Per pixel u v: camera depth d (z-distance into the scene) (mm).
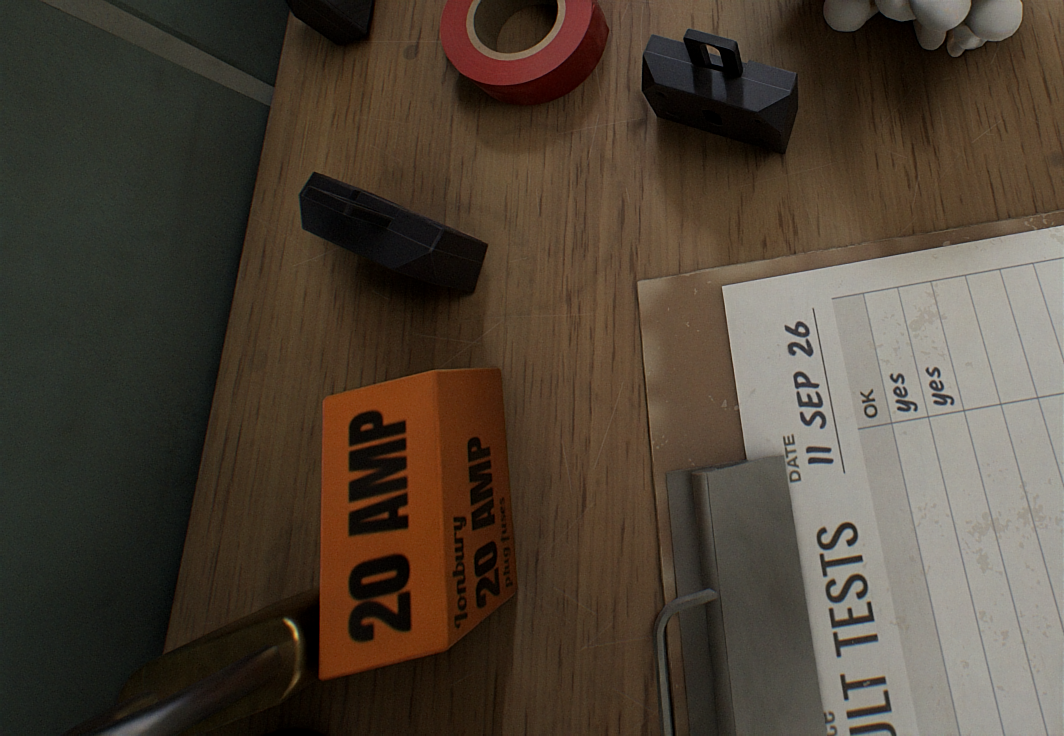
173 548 201
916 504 184
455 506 167
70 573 173
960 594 176
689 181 227
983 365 195
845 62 238
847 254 211
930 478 186
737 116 205
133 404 193
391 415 169
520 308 216
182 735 147
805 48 242
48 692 165
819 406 194
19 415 165
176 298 210
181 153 217
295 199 237
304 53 258
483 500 180
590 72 244
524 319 215
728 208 223
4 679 157
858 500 185
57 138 180
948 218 216
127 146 199
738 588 172
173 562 200
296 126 247
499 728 177
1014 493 183
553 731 176
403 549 158
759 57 242
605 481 196
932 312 201
